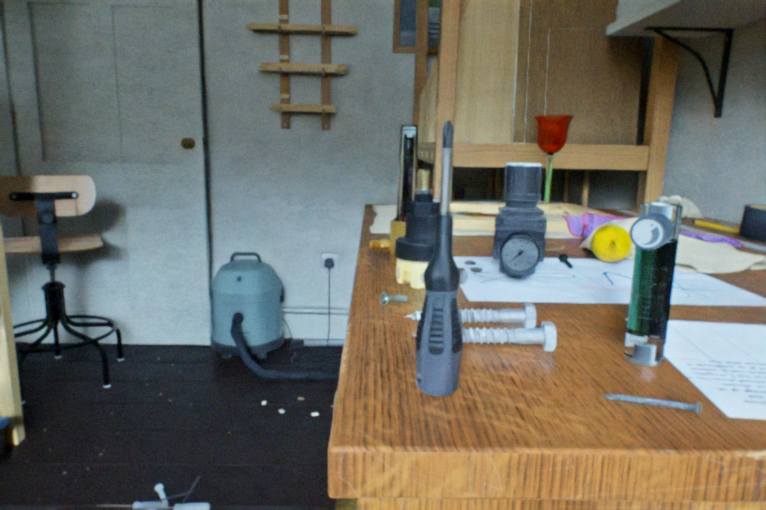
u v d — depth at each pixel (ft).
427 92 5.950
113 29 8.384
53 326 8.595
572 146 4.659
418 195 1.875
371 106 9.157
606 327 1.520
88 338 7.733
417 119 7.314
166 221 8.969
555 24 4.901
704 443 0.932
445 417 0.999
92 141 8.705
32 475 5.729
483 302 1.733
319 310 9.728
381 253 2.465
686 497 0.920
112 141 8.673
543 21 4.896
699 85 4.391
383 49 8.989
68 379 7.991
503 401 1.066
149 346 9.307
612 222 2.755
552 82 4.943
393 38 8.894
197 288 9.152
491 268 2.207
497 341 1.346
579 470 0.907
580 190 6.850
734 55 3.975
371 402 1.050
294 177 9.356
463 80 5.078
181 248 9.058
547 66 4.927
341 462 0.896
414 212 1.865
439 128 4.596
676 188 4.691
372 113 9.179
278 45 8.946
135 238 9.012
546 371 1.213
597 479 0.911
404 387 1.117
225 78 9.028
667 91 4.575
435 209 1.880
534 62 4.932
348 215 9.497
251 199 9.413
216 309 8.621
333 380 8.141
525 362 1.261
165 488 5.555
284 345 9.482
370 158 9.319
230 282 8.474
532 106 4.972
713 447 0.921
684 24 3.890
